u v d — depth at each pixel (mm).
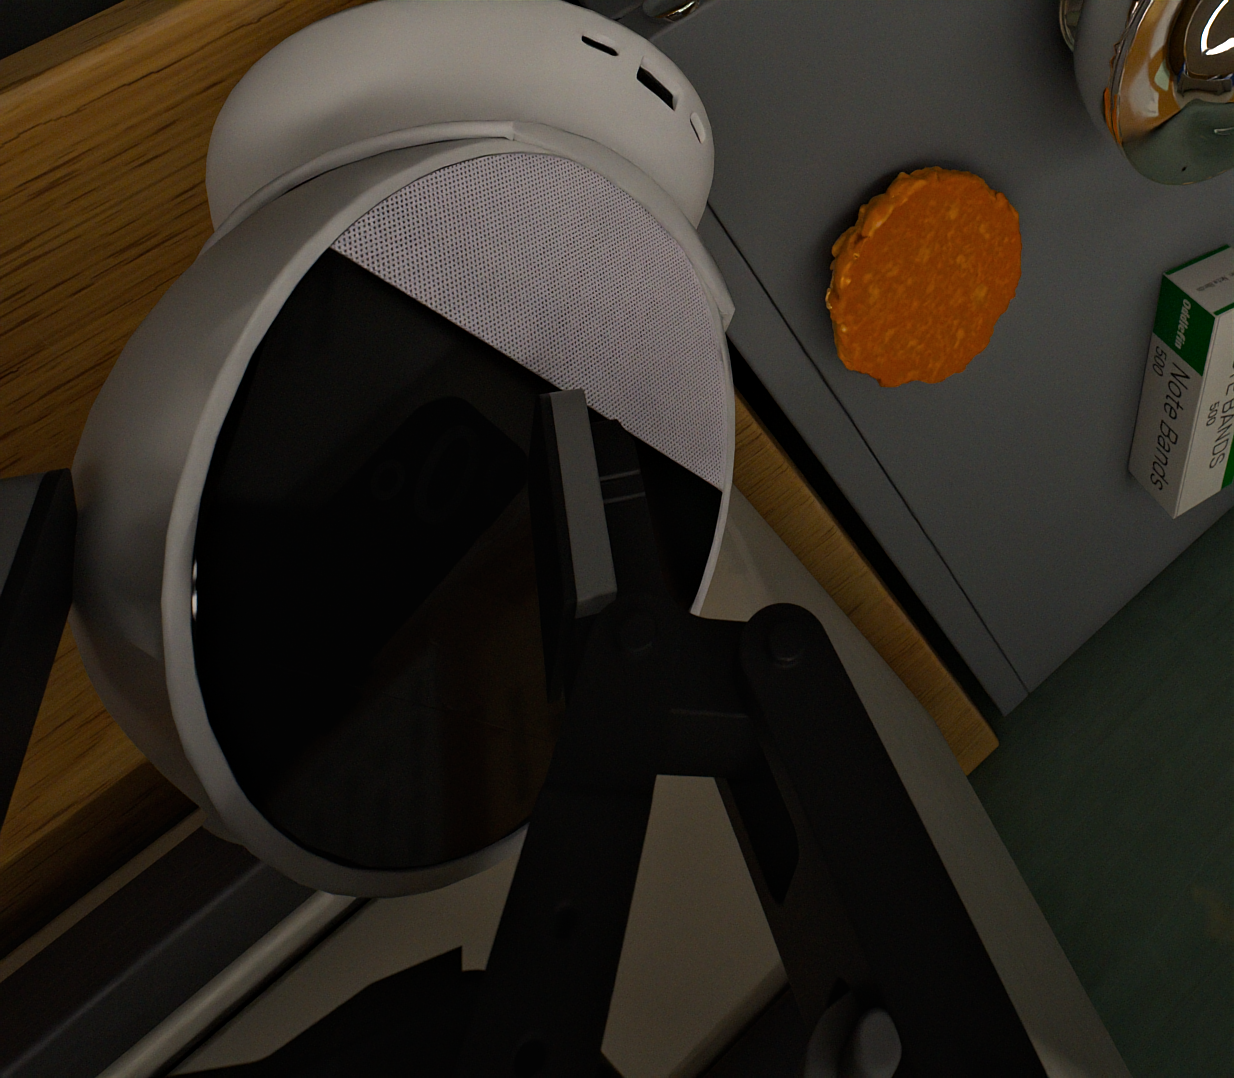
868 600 525
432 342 160
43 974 288
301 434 141
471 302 168
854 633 484
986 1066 106
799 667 134
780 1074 249
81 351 272
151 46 249
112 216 261
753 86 359
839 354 406
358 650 143
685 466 208
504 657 163
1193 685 681
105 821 340
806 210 399
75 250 261
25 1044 278
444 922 296
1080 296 527
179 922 286
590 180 196
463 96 198
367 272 153
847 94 384
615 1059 263
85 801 332
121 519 134
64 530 137
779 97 367
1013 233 443
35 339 265
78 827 335
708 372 217
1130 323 565
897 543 535
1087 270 520
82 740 322
